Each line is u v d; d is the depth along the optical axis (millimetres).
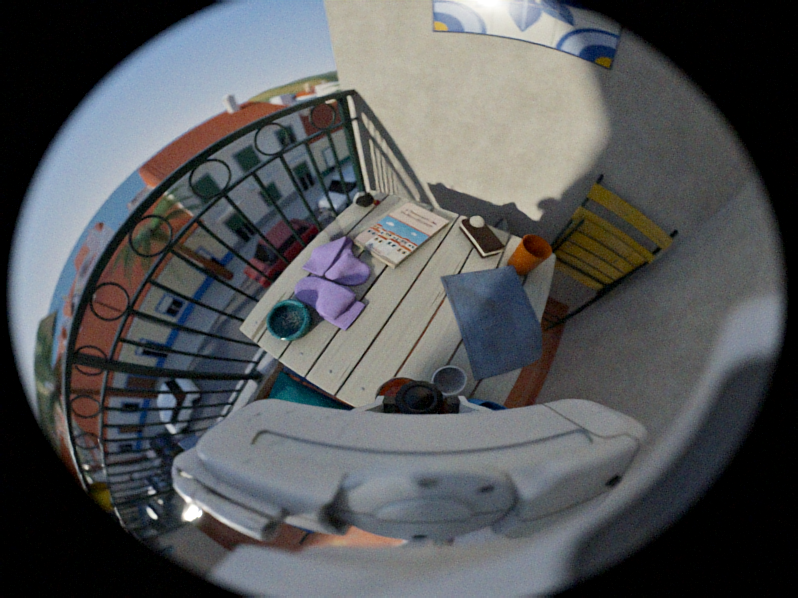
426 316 430
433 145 610
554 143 383
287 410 93
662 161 175
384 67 327
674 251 335
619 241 466
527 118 353
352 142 659
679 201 215
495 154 536
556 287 993
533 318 414
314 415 92
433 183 798
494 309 428
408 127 567
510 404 924
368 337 416
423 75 332
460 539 140
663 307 358
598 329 698
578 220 518
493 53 182
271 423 75
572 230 561
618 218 453
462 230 515
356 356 400
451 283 458
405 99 447
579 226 519
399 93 427
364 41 218
